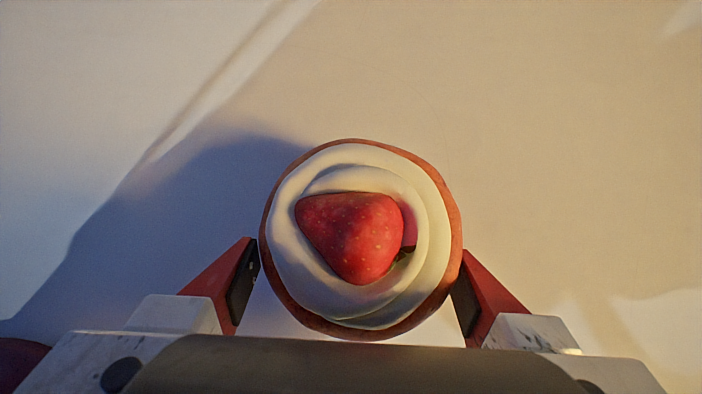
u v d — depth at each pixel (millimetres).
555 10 164
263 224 110
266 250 107
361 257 76
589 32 160
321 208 85
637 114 150
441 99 161
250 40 179
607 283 138
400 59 168
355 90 167
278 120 168
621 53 156
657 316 134
